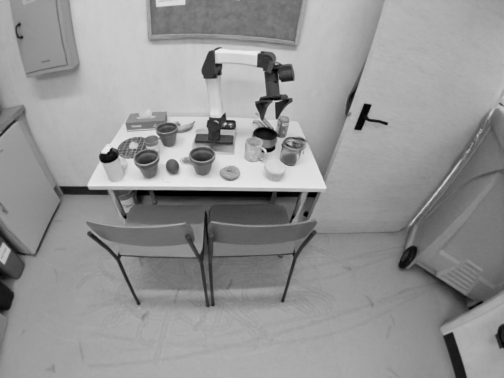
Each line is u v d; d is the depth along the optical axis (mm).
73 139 1391
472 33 701
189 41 1077
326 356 1180
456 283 1304
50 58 888
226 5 951
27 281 1172
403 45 802
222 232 854
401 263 1594
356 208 1604
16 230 1109
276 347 1204
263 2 954
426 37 761
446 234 1230
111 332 1115
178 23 987
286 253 1153
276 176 1046
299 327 1298
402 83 936
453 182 1409
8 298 1002
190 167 1066
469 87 914
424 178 1417
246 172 1083
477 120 1063
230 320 1289
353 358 1173
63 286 1228
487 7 583
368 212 1650
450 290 1517
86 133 1378
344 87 1347
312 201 2044
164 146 1157
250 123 1400
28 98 1088
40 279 1212
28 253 1272
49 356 903
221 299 1374
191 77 1229
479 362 889
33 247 1274
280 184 1054
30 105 1126
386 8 698
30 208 1266
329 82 1320
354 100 1034
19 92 1036
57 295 1176
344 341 1248
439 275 1372
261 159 1129
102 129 1380
